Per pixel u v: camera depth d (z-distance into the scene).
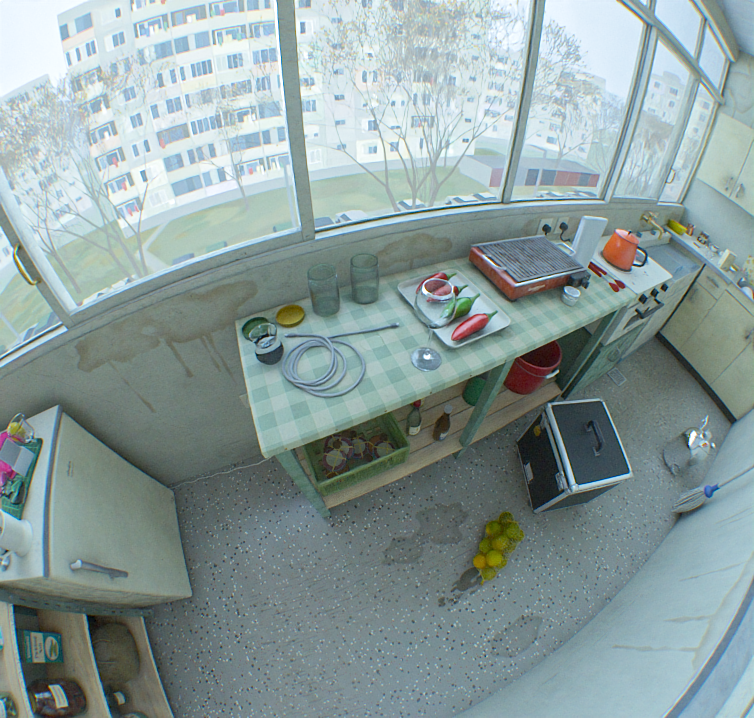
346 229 0.884
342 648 0.924
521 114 0.796
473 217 1.005
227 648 0.869
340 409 0.689
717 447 1.392
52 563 0.399
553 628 0.925
